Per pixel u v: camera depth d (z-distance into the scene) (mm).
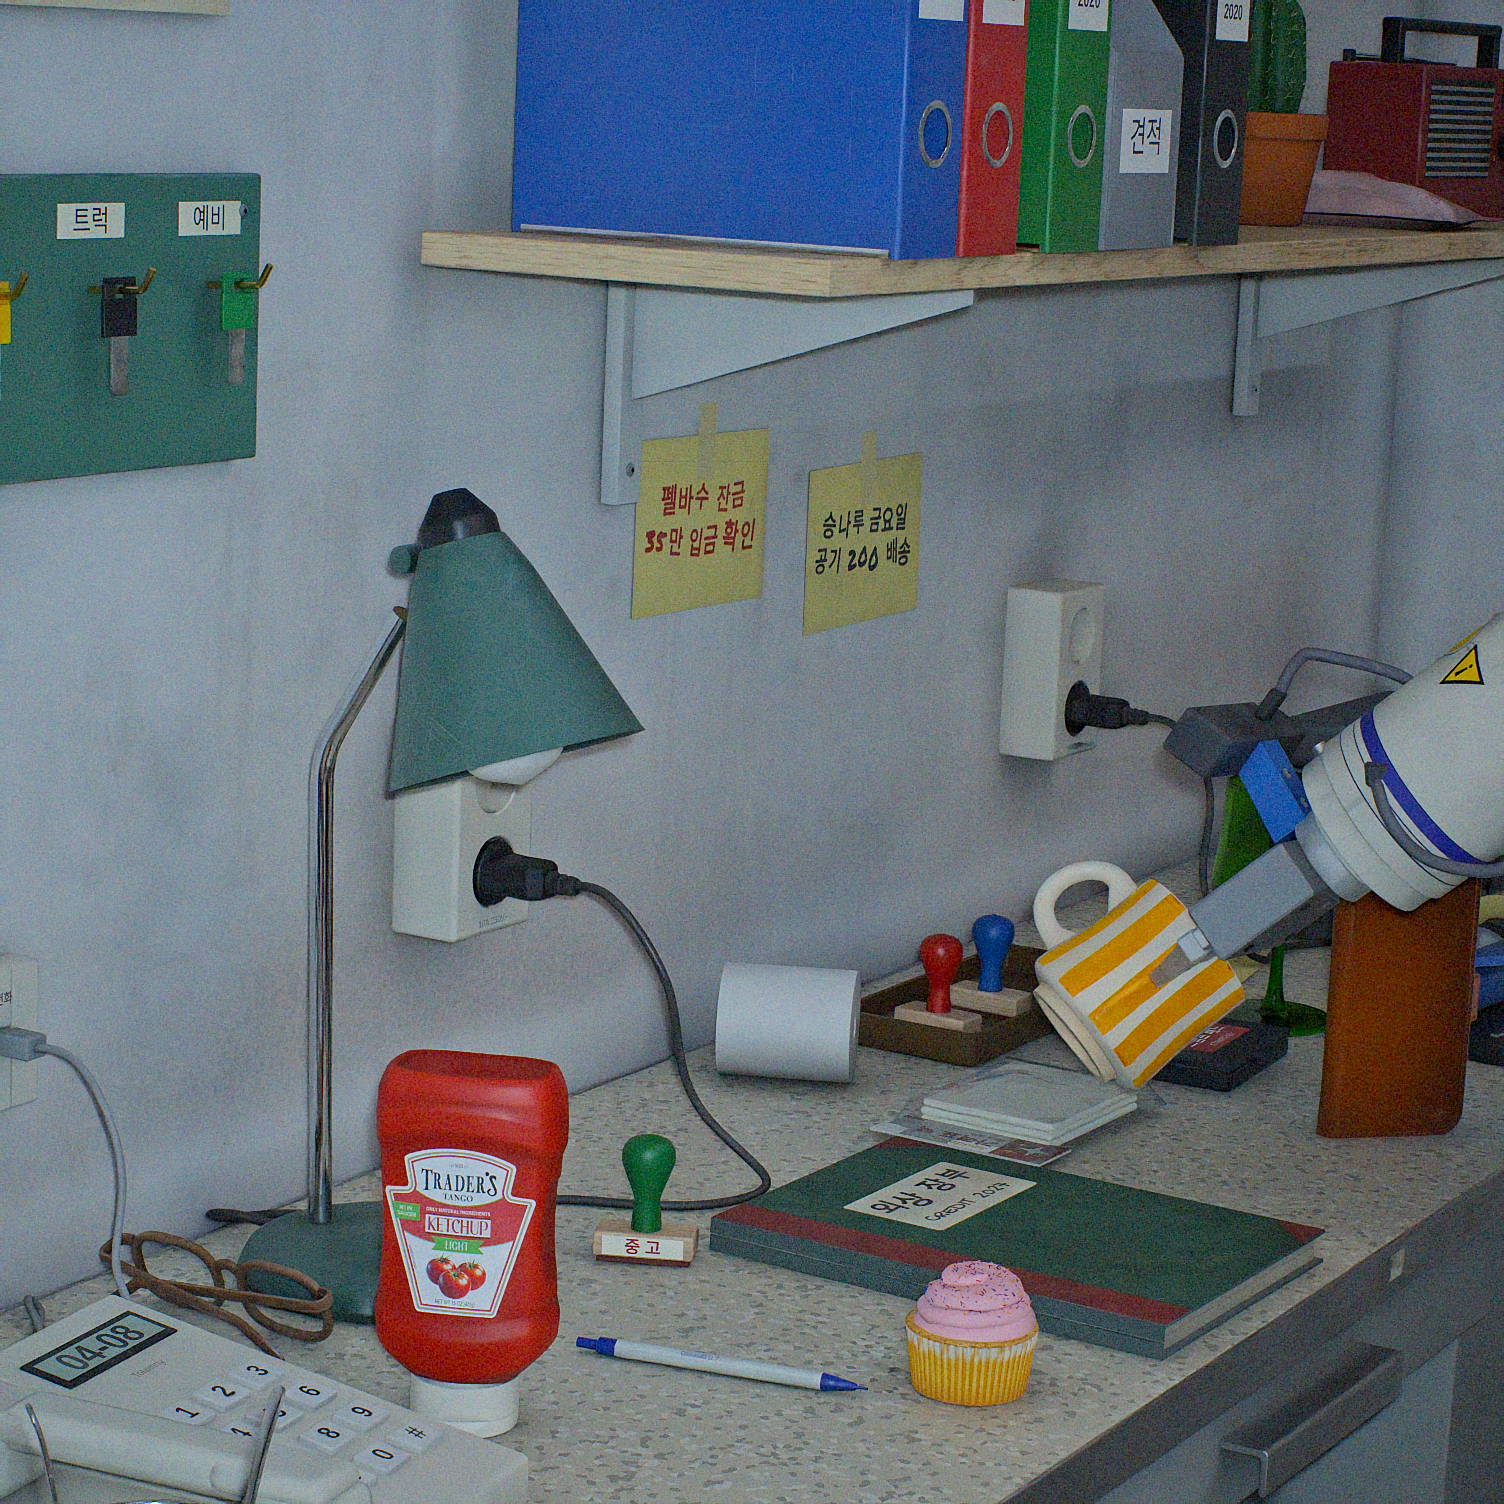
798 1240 1850
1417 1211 1996
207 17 1755
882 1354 1738
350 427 1894
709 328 2057
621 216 1892
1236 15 2111
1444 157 2710
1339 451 3045
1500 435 3094
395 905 1980
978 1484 1582
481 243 1879
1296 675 3030
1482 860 1862
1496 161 2788
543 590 1716
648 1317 1776
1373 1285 1920
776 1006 2173
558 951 2128
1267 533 2938
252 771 1862
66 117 1680
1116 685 2732
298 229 1835
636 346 2084
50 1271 1779
